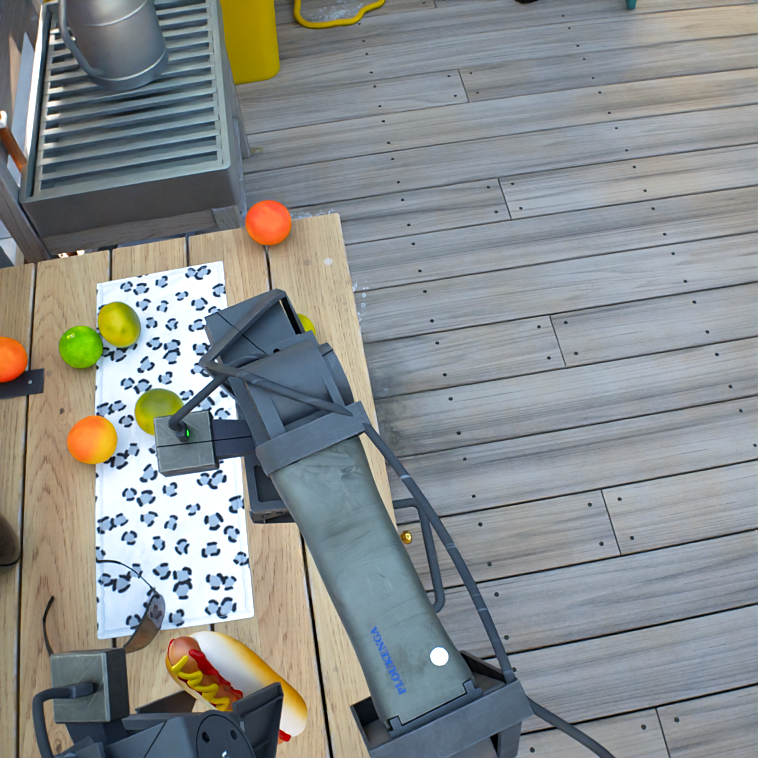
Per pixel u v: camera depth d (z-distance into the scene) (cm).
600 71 224.0
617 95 219.0
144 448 105.6
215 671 59.5
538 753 139.5
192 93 153.7
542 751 139.7
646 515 160.2
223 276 118.8
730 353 177.5
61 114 152.8
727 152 207.2
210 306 116.3
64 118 152.5
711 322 181.7
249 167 211.2
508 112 217.2
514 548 158.2
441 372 178.4
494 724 44.4
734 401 171.6
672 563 155.1
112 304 109.5
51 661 47.7
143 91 155.2
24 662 92.5
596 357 178.5
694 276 188.2
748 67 223.5
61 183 152.7
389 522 48.9
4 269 121.7
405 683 45.6
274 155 212.9
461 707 44.5
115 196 141.7
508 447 168.9
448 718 44.3
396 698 45.3
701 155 206.9
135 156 155.2
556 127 214.0
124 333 108.9
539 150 209.7
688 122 213.0
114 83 153.4
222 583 96.4
